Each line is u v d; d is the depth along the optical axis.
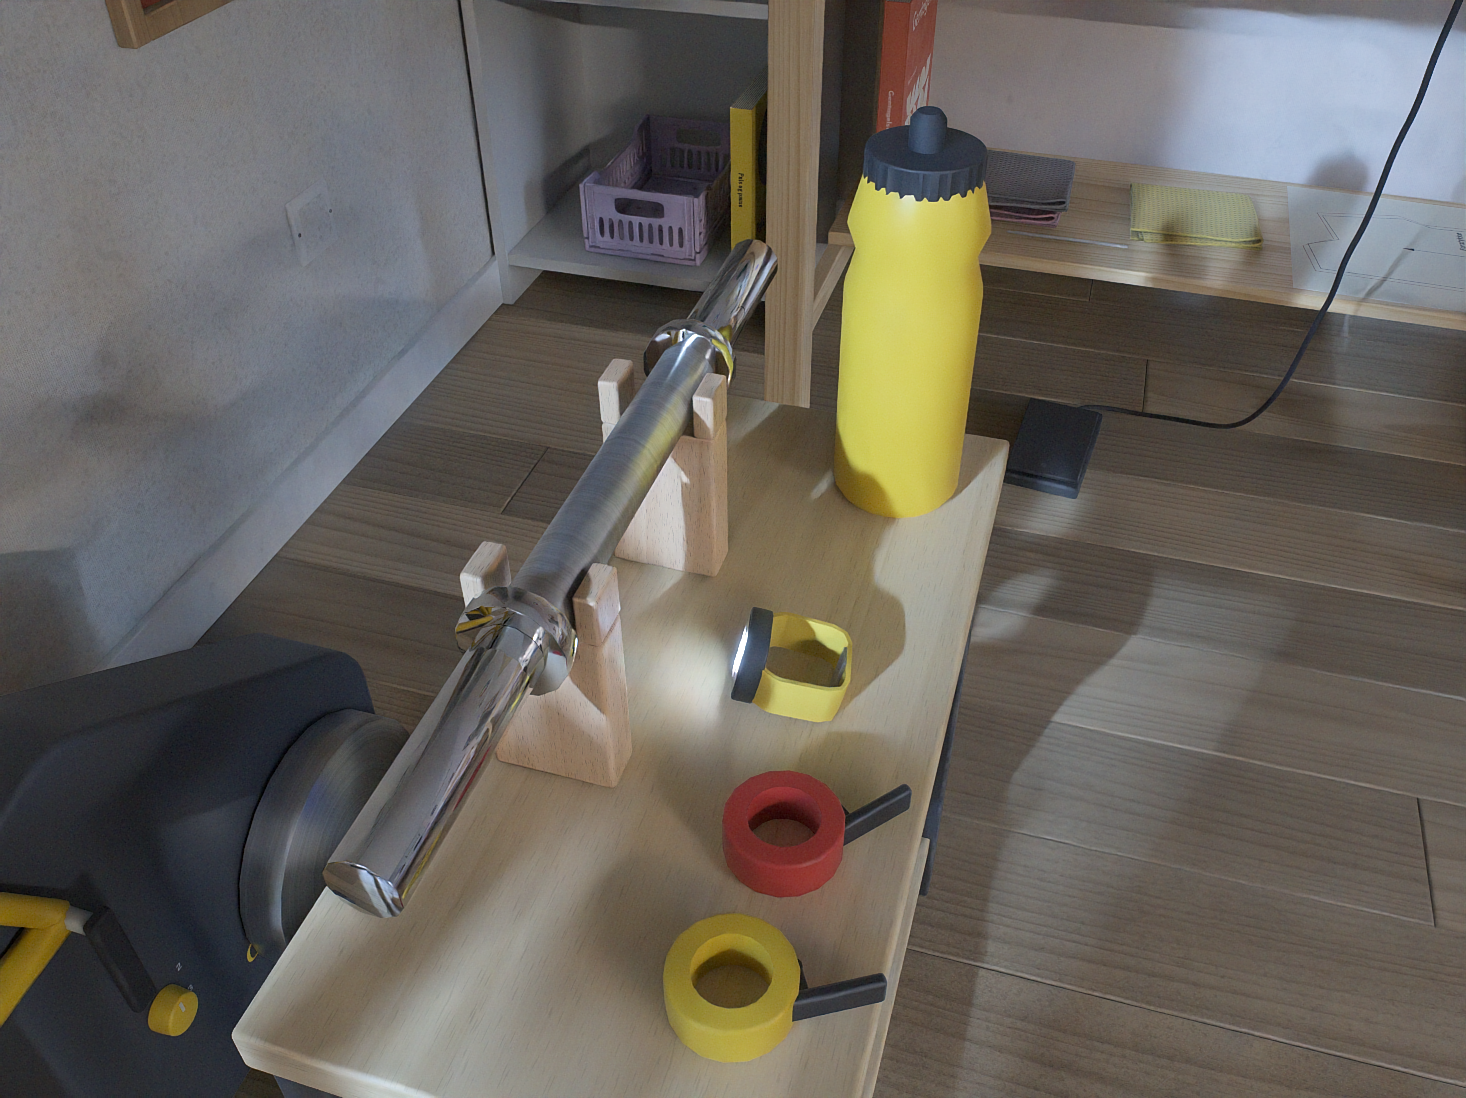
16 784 0.603
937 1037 0.938
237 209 1.224
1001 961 0.987
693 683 0.611
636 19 1.818
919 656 0.625
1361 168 1.672
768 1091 0.453
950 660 0.623
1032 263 1.514
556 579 0.494
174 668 0.769
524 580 0.491
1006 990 0.967
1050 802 1.108
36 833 0.616
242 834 0.793
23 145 0.962
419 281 1.592
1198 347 1.708
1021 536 1.395
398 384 1.565
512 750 0.563
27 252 0.986
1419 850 1.065
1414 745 1.156
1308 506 1.438
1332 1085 0.905
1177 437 1.543
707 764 0.572
